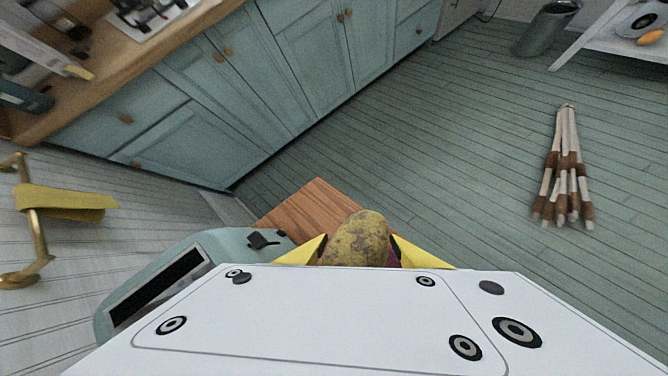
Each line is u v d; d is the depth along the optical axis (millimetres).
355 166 1304
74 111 601
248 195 1409
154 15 633
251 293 56
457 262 981
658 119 1015
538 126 1136
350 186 1259
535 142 1107
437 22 1355
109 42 684
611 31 1038
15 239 384
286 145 1480
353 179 1272
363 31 1055
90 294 387
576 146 1026
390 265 373
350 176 1285
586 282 850
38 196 413
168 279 294
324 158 1381
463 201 1078
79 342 321
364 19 1003
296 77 1015
